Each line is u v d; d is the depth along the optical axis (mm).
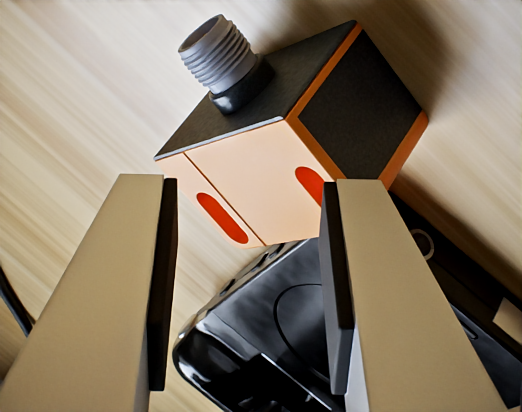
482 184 189
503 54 163
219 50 174
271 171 175
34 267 338
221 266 268
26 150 279
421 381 114
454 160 188
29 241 324
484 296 204
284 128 163
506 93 169
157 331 124
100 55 225
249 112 174
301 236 185
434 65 173
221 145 177
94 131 251
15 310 369
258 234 192
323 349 241
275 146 168
